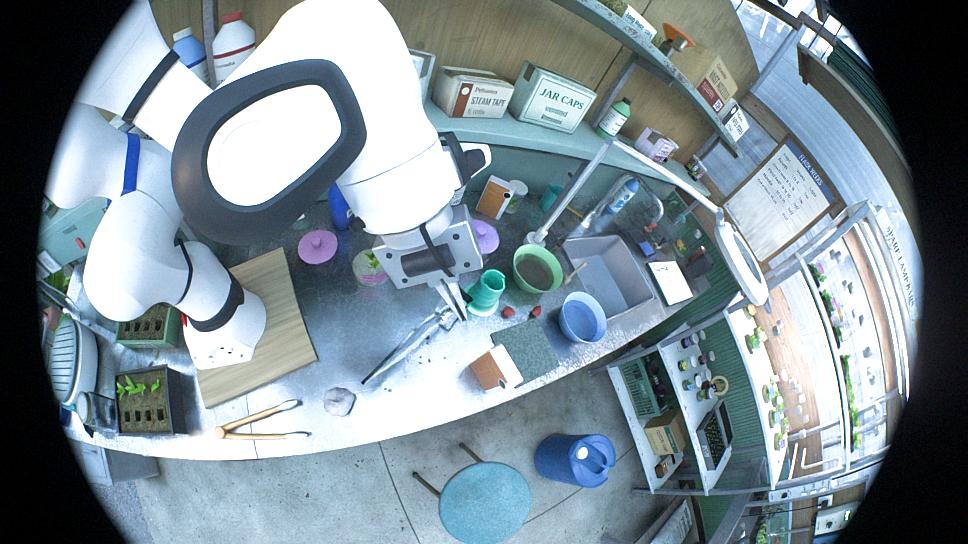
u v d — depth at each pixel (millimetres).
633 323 773
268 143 82
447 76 382
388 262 238
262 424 335
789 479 341
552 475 1061
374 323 526
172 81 60
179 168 57
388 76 118
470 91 390
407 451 1082
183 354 311
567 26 436
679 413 1187
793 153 552
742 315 855
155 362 259
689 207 1201
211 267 253
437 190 181
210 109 56
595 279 1029
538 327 645
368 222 181
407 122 145
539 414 1389
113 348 184
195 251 228
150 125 62
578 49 504
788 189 638
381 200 164
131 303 97
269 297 451
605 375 1664
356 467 955
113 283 73
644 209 1266
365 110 122
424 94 395
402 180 160
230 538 423
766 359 791
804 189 549
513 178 846
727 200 995
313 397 405
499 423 1299
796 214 624
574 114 517
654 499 1210
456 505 574
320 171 107
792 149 550
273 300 452
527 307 671
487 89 402
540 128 531
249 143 75
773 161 677
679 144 994
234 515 525
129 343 204
